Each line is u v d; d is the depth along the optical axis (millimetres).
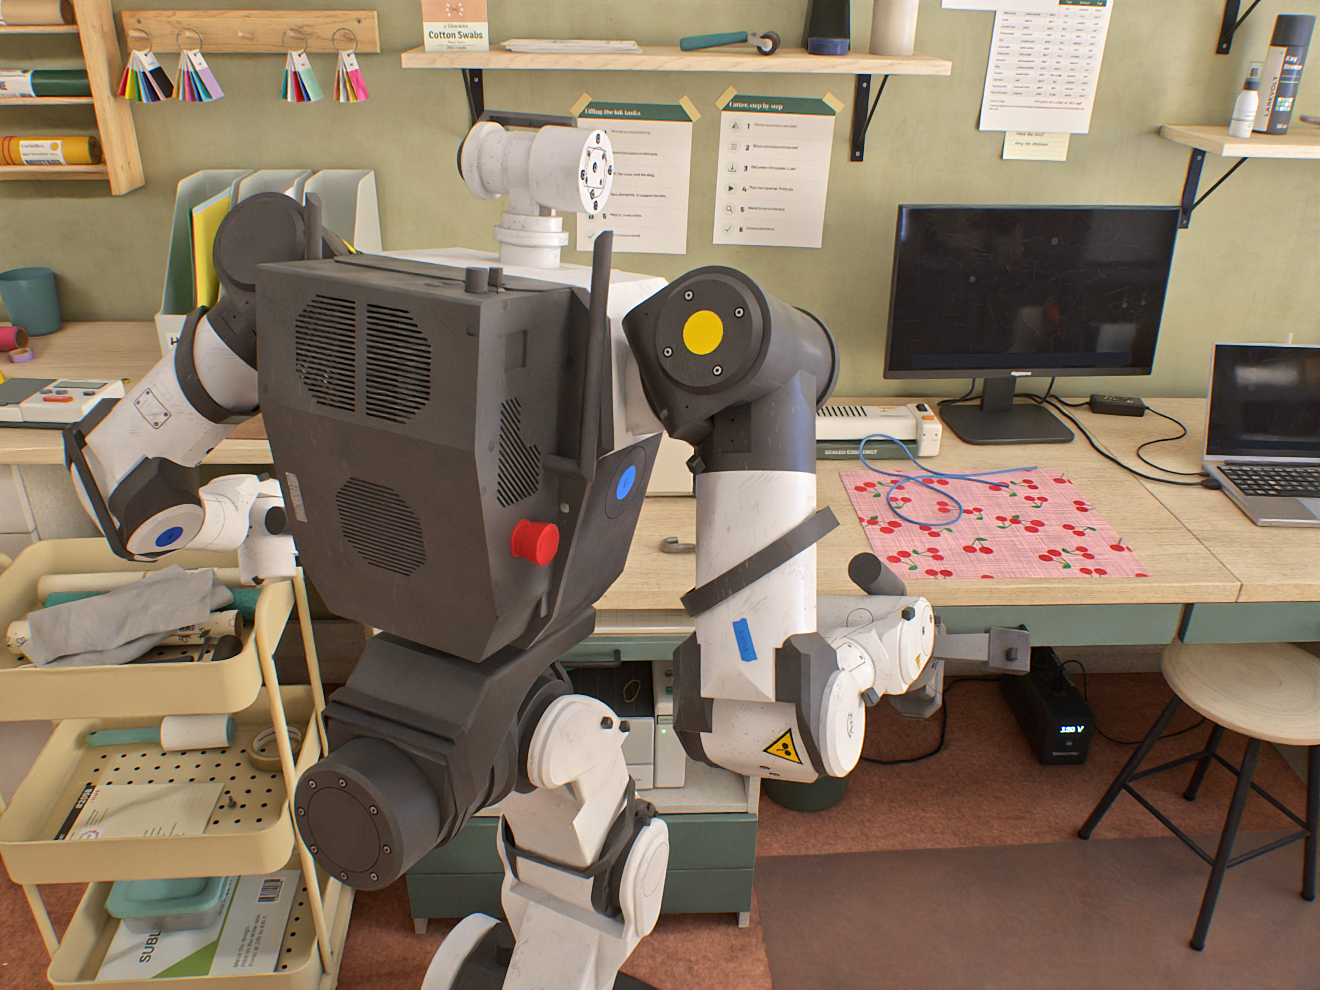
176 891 1681
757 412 735
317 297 715
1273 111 1861
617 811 1198
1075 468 1886
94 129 1894
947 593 1521
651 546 1607
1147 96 1944
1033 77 1920
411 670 864
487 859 1731
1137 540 1648
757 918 1878
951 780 2208
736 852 1746
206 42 1820
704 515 754
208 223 1725
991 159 1988
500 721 869
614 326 762
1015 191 2018
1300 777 2221
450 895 1767
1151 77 1929
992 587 1520
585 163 810
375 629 1533
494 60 1656
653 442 879
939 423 1889
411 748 827
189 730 1651
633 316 738
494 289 707
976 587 1519
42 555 1545
